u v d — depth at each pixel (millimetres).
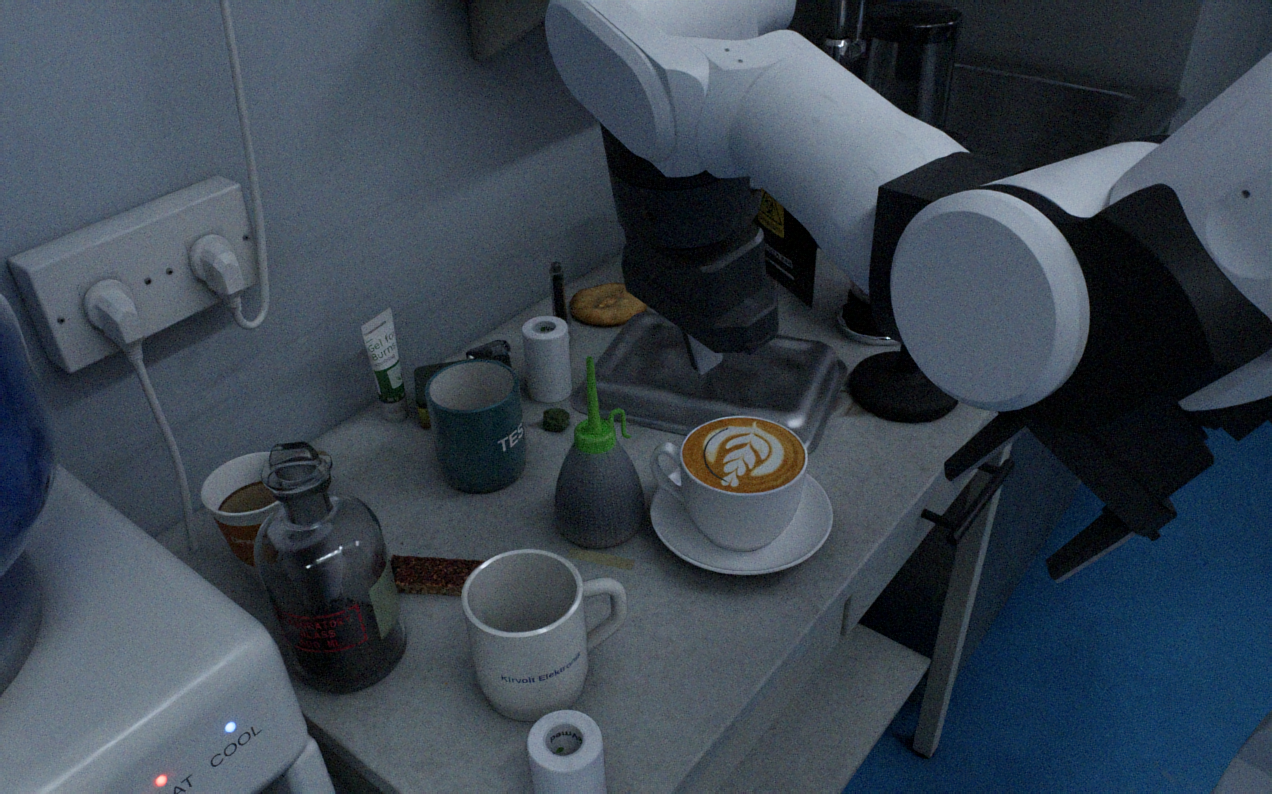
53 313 696
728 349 629
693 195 556
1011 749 1520
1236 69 1756
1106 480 599
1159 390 308
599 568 809
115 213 743
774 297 625
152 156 750
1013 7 1503
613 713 695
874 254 397
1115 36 1433
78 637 516
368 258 950
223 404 878
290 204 861
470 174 1016
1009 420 620
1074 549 645
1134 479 595
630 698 704
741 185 566
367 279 958
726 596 779
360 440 960
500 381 898
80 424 779
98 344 730
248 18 771
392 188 943
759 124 448
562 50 517
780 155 442
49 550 571
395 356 954
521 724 690
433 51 924
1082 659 1652
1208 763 1482
